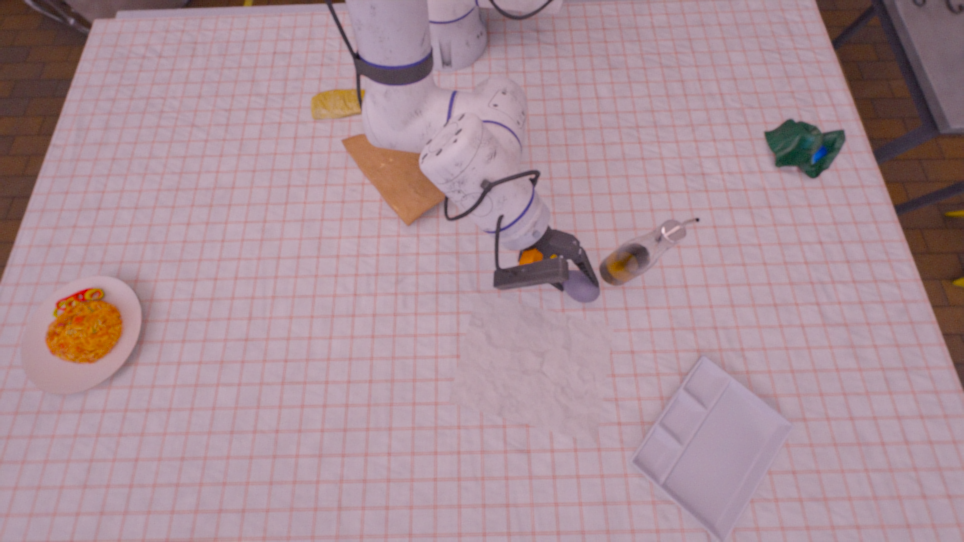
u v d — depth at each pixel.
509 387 0.641
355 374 0.653
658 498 0.589
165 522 0.592
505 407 0.632
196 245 0.729
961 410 0.618
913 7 0.934
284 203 0.752
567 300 0.684
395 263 0.710
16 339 0.682
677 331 0.664
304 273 0.708
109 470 0.616
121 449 0.625
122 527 0.591
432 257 0.712
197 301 0.696
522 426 0.623
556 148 0.777
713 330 0.663
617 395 0.635
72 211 0.755
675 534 0.575
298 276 0.707
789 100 0.800
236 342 0.673
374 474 0.607
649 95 0.811
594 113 0.800
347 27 0.883
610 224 0.725
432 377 0.649
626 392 0.636
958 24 0.916
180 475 0.612
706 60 0.835
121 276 0.713
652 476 0.582
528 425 0.624
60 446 0.628
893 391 0.628
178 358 0.666
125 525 0.592
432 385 0.645
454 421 0.627
